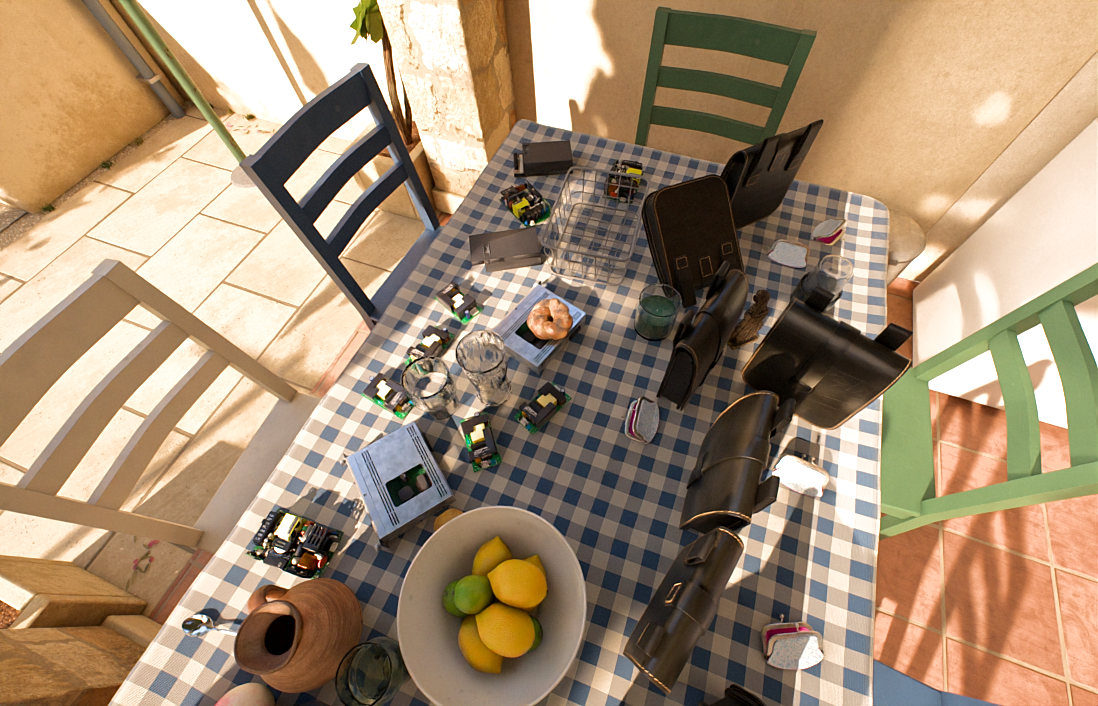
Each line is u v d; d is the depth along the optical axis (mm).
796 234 1052
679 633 477
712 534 545
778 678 634
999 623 1302
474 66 1533
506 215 1097
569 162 1135
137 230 2141
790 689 628
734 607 678
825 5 1286
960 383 1546
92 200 2247
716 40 1208
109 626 1226
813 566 704
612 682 635
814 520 738
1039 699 1213
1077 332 834
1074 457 761
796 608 676
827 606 676
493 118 1764
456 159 1876
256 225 2146
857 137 1540
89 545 1443
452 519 651
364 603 688
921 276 1893
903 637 1288
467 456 800
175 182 2306
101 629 1190
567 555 648
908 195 1639
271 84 2314
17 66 1998
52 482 755
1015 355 936
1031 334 1287
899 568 1376
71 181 2284
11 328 1869
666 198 899
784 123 1587
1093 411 760
